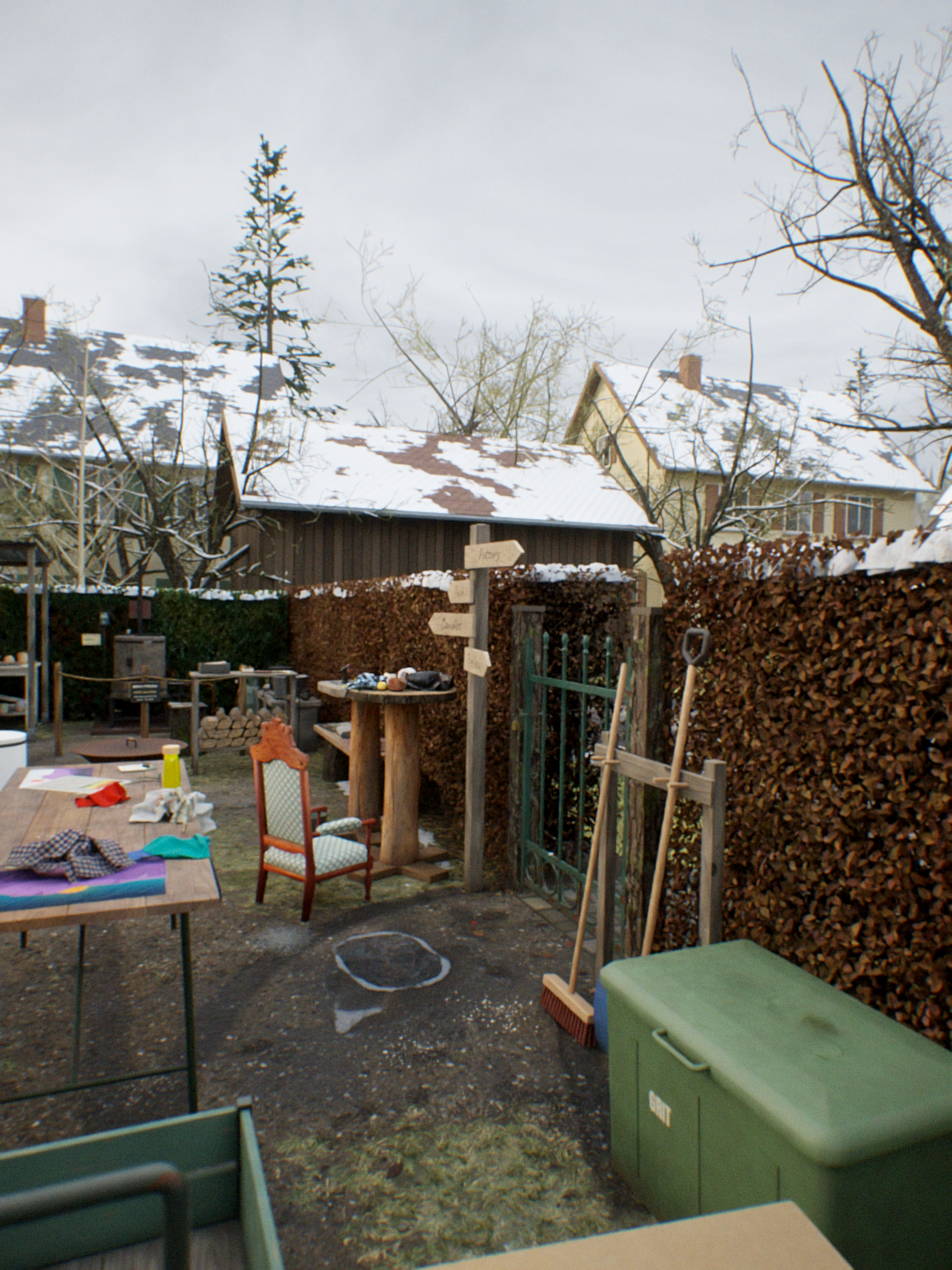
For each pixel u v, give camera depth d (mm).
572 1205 2092
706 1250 1294
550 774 4898
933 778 2262
